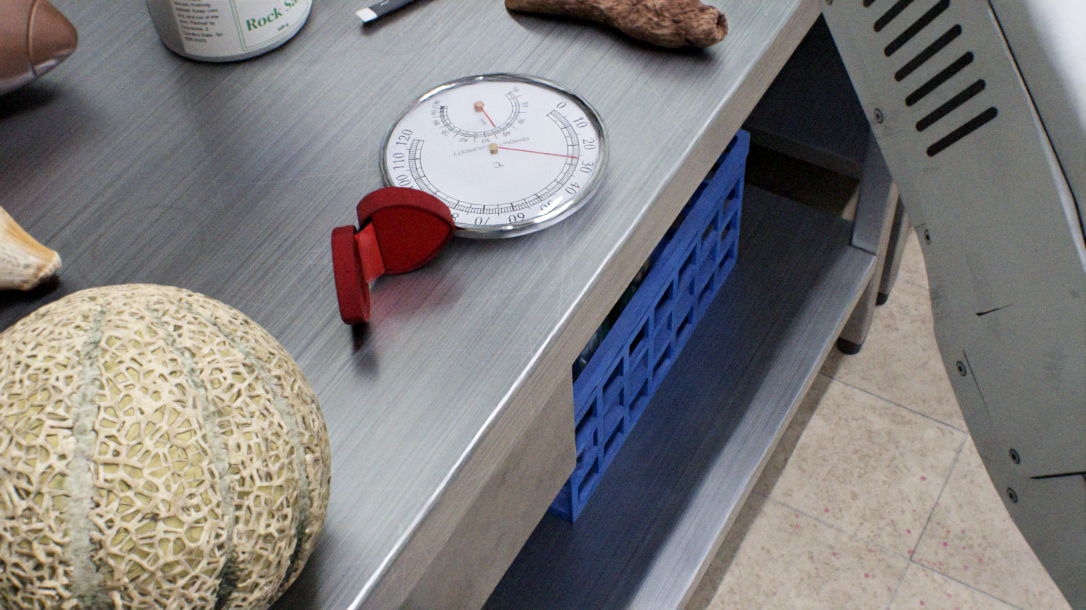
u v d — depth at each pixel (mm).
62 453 460
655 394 1460
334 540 596
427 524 607
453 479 617
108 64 821
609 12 807
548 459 755
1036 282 311
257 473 487
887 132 361
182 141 772
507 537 741
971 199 330
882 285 1748
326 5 849
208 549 476
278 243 716
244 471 484
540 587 1315
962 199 334
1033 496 342
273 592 517
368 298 685
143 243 720
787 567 1541
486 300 683
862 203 1534
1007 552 1539
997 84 306
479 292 687
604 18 811
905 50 337
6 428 466
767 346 1496
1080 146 287
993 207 321
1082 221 294
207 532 474
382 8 833
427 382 651
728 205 1480
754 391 1457
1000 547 1544
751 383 1464
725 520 1355
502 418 641
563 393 736
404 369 657
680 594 1303
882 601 1507
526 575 1324
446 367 657
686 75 789
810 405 1687
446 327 673
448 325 674
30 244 688
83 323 490
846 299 1535
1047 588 1507
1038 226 306
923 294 1796
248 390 497
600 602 1302
